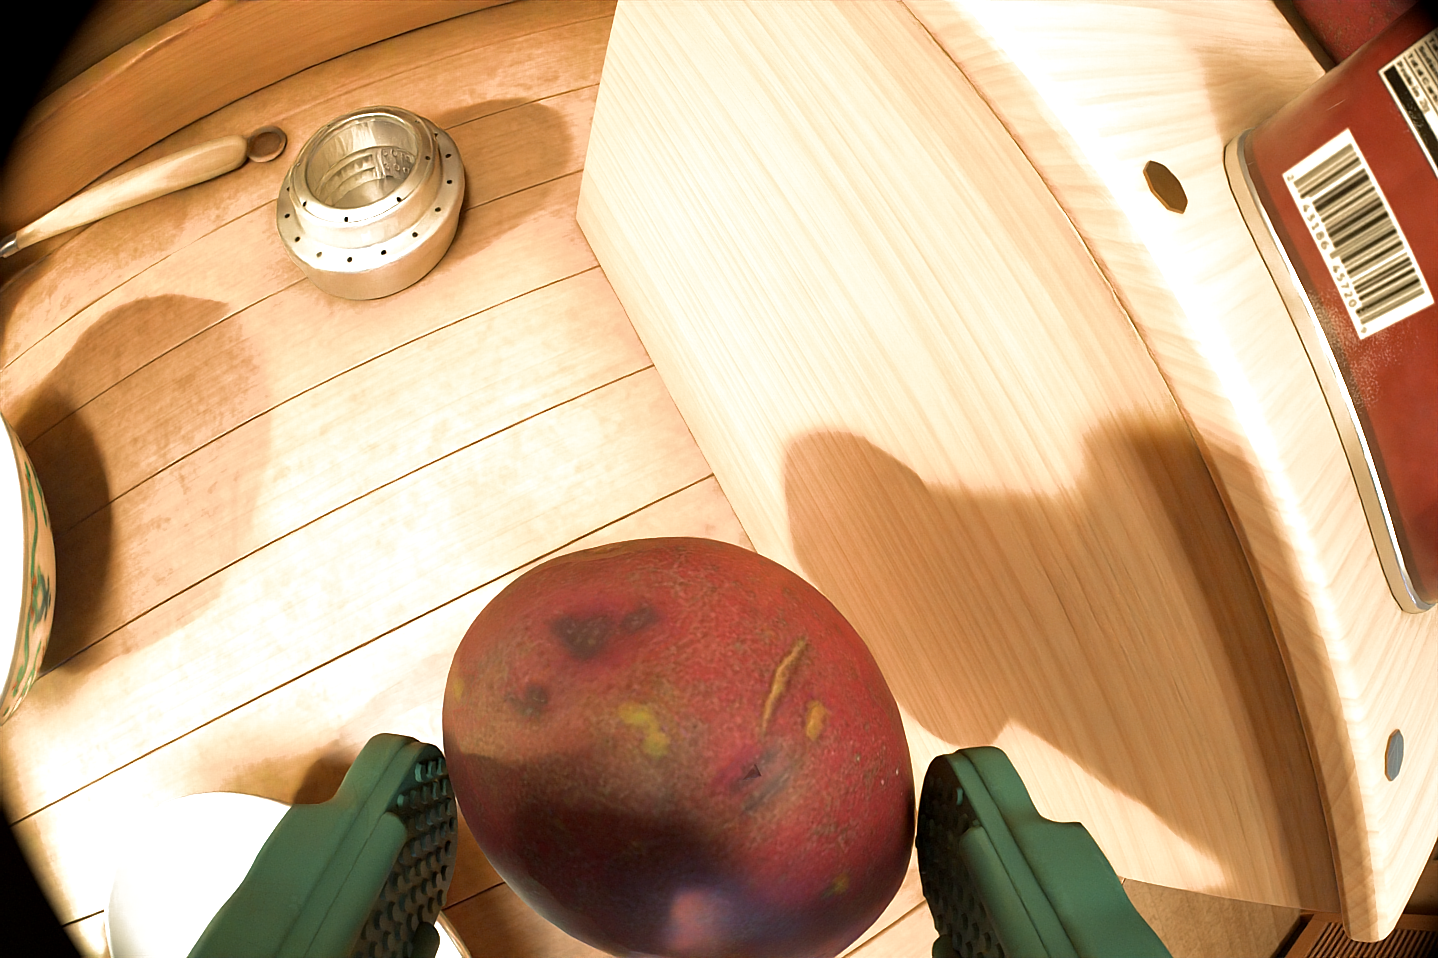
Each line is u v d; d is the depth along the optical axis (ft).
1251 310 0.260
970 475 0.442
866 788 0.328
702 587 0.338
